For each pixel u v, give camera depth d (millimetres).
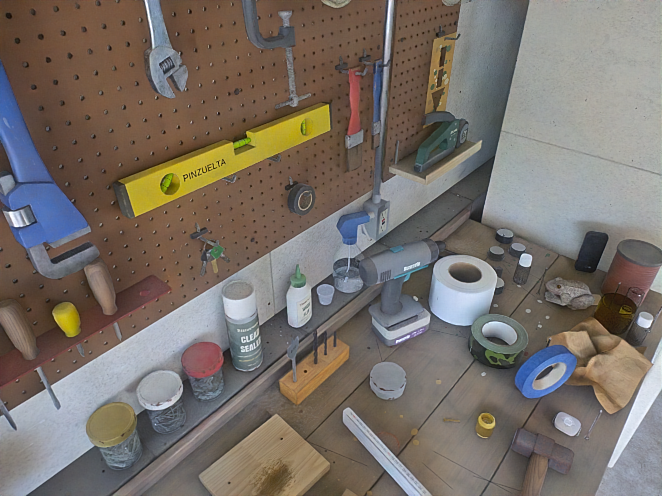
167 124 724
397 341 1143
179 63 653
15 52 542
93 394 846
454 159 1286
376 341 1161
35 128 588
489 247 1476
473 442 949
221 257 869
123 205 694
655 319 1170
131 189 689
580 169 1360
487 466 909
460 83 1450
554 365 1070
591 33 1199
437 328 1197
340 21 920
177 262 847
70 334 691
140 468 866
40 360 660
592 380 1068
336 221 1225
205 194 833
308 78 914
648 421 2035
